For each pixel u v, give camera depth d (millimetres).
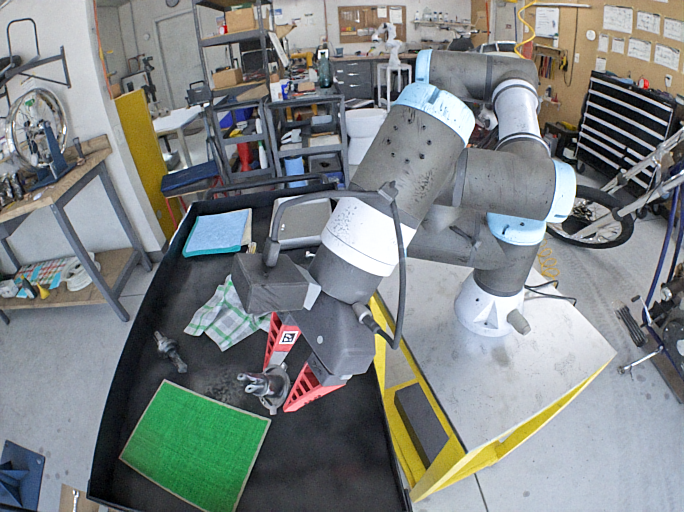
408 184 201
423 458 786
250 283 177
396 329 191
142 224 1707
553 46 2946
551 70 3202
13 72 628
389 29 3941
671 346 880
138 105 1668
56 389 1028
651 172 1840
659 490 556
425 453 755
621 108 1996
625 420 883
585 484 725
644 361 1082
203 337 488
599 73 2219
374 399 399
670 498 496
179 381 415
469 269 616
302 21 4478
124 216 1559
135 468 286
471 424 364
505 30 3997
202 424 358
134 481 270
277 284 186
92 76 1115
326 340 211
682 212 892
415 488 697
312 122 2456
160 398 384
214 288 587
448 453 403
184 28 4132
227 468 311
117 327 1424
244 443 341
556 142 3040
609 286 1520
